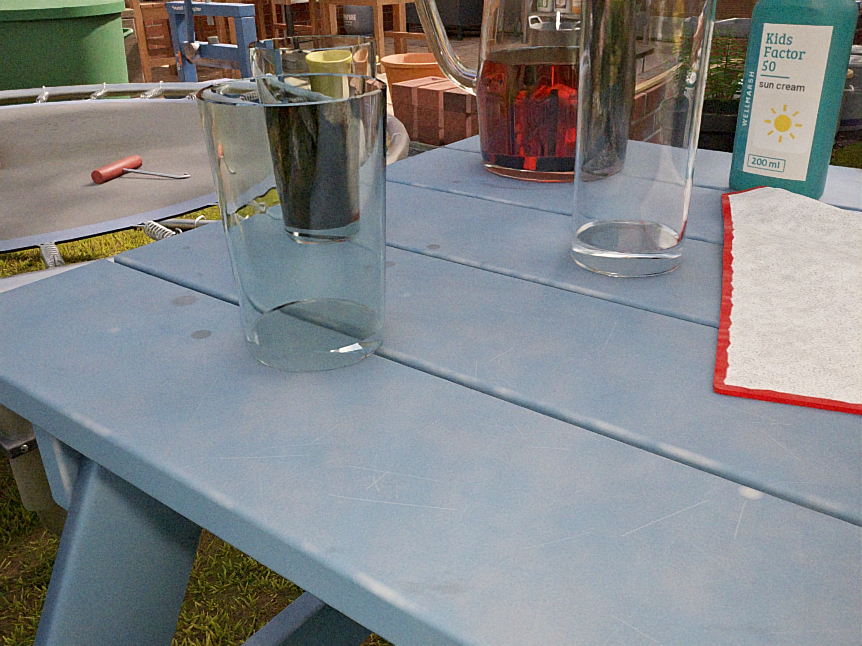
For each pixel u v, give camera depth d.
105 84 2.021
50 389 0.322
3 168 1.314
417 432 0.287
